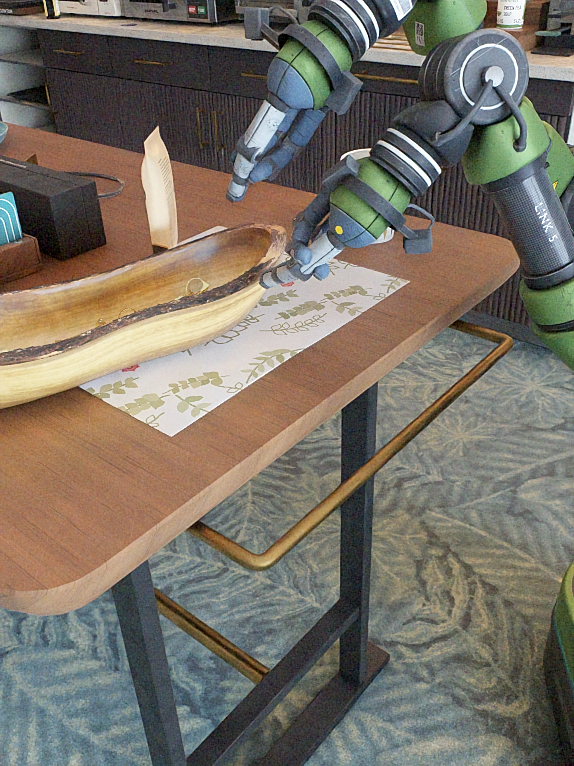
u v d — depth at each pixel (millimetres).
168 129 3140
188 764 1076
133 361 750
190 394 718
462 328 922
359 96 2466
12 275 954
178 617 1301
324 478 1984
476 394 2293
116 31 3017
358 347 784
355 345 787
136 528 566
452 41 600
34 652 1549
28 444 661
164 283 822
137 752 1356
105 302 793
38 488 609
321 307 863
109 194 1223
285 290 904
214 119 2878
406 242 688
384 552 1750
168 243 905
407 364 2457
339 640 1400
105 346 702
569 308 667
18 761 1350
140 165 1378
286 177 2826
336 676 1449
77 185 991
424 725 1380
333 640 1265
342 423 1122
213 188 1248
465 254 978
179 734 960
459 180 2361
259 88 2722
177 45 2892
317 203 690
